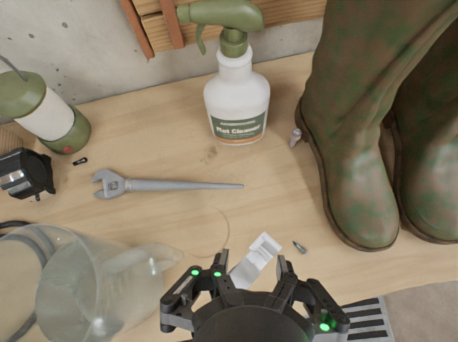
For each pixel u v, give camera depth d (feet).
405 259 1.360
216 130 1.505
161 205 1.560
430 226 1.273
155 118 1.758
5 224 1.559
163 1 1.107
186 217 1.525
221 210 1.522
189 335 1.327
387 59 0.823
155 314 1.372
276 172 1.571
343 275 1.362
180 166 1.632
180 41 1.328
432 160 1.277
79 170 1.677
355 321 3.238
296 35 1.706
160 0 1.100
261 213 1.499
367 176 1.299
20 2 1.202
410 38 0.745
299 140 1.626
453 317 3.823
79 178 1.659
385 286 1.326
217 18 0.872
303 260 1.402
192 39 1.380
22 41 1.351
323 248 1.413
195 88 1.811
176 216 1.532
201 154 1.648
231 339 0.428
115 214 1.565
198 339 0.482
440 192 1.278
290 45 1.779
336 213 1.372
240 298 0.619
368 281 1.342
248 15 0.869
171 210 1.546
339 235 1.380
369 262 1.371
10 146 1.658
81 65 1.571
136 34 1.331
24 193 1.460
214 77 1.229
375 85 0.945
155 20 1.229
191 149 1.664
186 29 1.314
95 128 1.770
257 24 0.903
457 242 1.282
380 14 0.719
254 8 0.868
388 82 0.902
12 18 1.255
